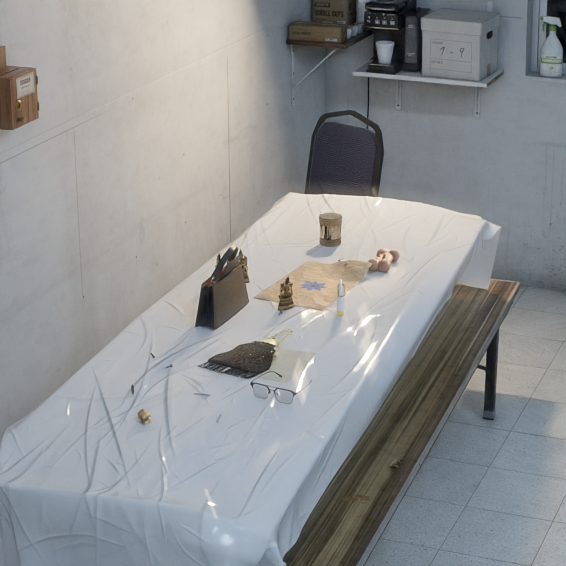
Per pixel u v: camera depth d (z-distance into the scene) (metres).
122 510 3.476
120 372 4.217
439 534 4.827
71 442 3.807
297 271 4.972
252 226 5.338
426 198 7.011
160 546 3.470
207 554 3.401
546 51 6.573
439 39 6.443
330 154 6.288
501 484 5.140
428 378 4.908
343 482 4.242
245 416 3.949
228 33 5.917
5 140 4.497
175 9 5.453
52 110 4.734
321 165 6.325
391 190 7.067
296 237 5.302
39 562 3.604
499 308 5.482
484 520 4.907
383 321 4.542
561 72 6.603
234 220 6.214
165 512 3.443
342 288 4.574
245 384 4.139
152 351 4.356
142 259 5.469
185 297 4.762
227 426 3.894
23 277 4.700
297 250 5.173
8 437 3.796
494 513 4.950
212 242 6.034
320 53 6.899
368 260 5.074
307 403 4.022
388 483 4.233
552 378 5.967
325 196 5.695
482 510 4.971
